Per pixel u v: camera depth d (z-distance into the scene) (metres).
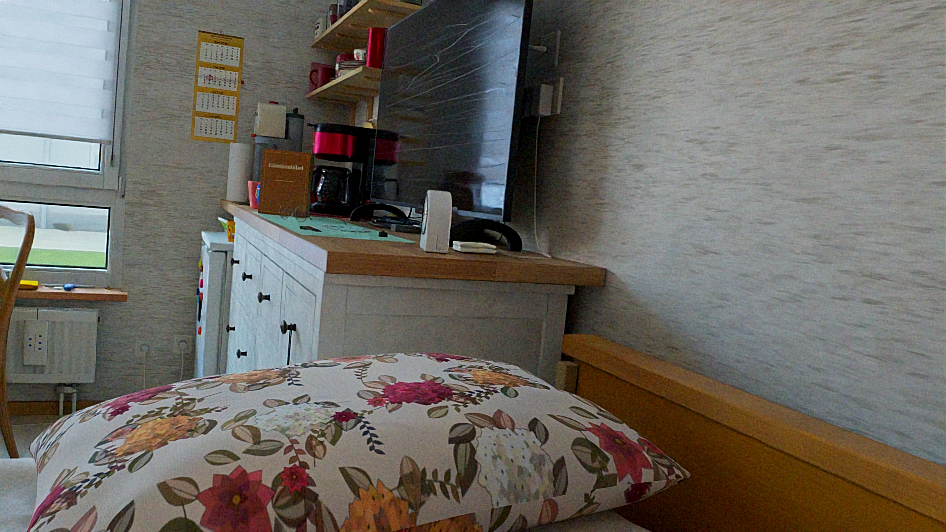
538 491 0.742
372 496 0.664
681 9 1.233
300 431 0.702
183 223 3.137
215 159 3.159
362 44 3.084
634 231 1.324
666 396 1.023
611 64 1.420
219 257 2.644
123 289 3.068
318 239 1.389
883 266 0.862
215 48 3.097
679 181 1.217
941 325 0.792
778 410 0.885
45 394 2.990
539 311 1.408
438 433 0.730
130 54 3.071
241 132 3.190
